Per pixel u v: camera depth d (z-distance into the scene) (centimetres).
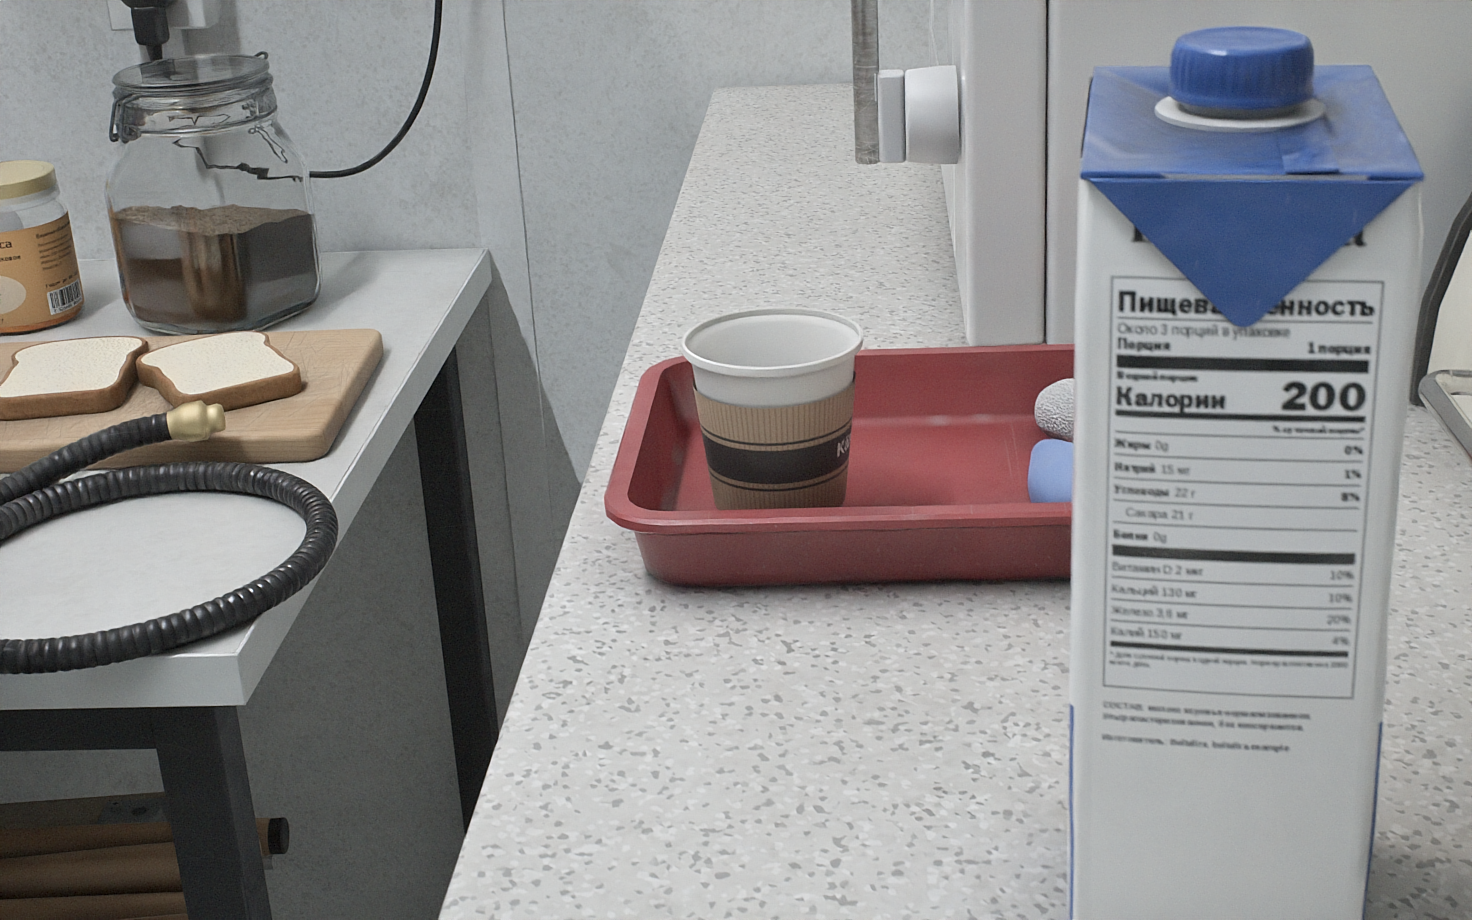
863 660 56.2
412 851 155.0
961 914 44.9
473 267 131.1
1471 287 68.4
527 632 147.0
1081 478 35.4
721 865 47.1
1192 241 33.2
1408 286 33.0
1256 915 38.0
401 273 130.5
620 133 132.6
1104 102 38.0
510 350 138.6
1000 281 75.0
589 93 131.7
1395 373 33.6
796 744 52.1
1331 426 34.1
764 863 47.1
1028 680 54.8
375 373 112.3
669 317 85.8
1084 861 38.4
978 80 72.1
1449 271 70.5
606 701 54.6
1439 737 51.1
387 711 150.2
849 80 130.7
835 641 57.4
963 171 75.4
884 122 78.0
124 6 126.9
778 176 107.8
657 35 130.0
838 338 62.3
